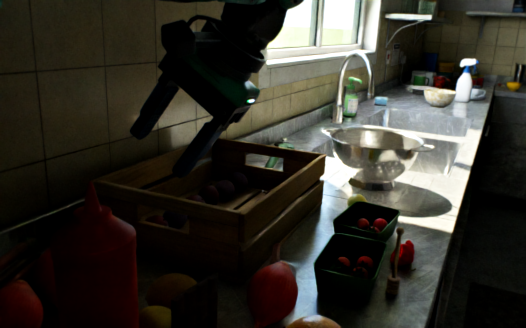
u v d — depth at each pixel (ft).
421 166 6.094
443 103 8.257
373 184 3.935
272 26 1.242
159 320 1.807
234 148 3.730
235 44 1.200
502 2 12.708
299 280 2.498
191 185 3.615
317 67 6.351
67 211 2.804
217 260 2.448
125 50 3.086
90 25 2.796
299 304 2.284
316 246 2.892
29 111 2.524
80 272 1.439
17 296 1.833
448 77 12.823
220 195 3.419
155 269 2.535
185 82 1.287
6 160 2.451
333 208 3.508
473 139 6.029
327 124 6.483
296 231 3.087
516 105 11.284
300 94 5.941
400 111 7.936
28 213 2.625
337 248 2.702
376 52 9.106
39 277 2.100
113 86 3.043
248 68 1.240
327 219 3.303
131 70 3.167
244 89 1.244
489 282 8.461
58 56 2.631
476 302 7.771
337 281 2.279
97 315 1.490
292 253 2.788
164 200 2.488
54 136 2.696
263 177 3.692
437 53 12.393
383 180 3.872
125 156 3.253
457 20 13.272
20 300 1.826
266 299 2.029
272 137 5.266
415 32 12.438
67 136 2.779
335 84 7.137
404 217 3.407
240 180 3.599
